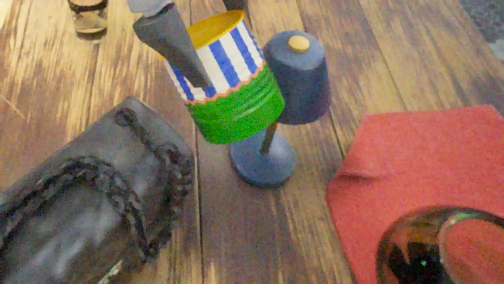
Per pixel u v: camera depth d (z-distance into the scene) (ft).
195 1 3.116
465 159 2.312
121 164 1.581
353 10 3.089
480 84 2.660
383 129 2.420
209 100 1.259
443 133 2.415
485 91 2.625
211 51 1.220
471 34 2.951
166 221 1.988
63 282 1.395
